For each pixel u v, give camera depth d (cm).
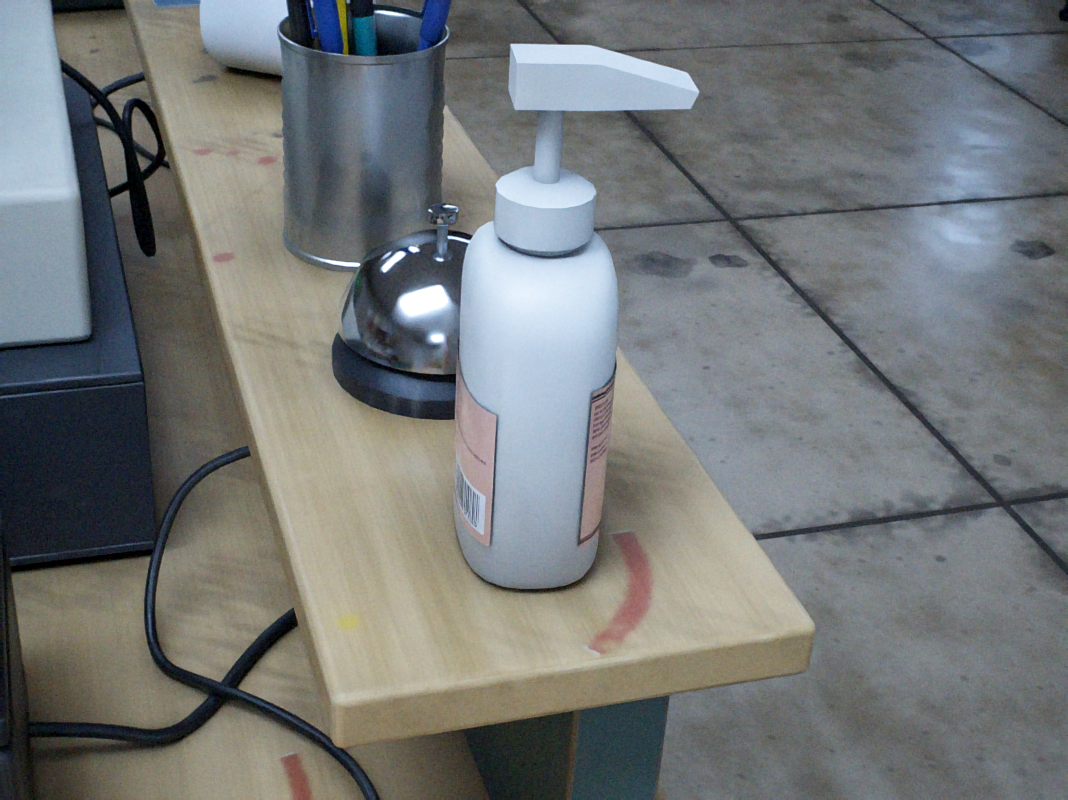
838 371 291.6
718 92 418.2
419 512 55.8
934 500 256.4
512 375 47.9
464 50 435.9
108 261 83.6
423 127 69.8
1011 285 327.2
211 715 70.0
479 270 48.5
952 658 222.2
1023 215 359.1
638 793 56.2
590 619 51.2
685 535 55.5
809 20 478.1
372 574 52.6
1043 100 427.7
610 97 46.4
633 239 336.0
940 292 322.4
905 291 321.9
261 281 70.4
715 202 356.0
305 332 66.6
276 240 74.1
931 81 435.9
